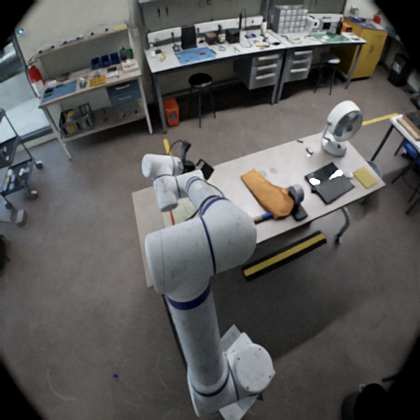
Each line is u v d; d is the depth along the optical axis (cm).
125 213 225.8
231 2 261.6
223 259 50.2
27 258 199.6
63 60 238.1
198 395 73.9
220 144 278.7
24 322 167.2
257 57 261.7
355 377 142.3
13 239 211.0
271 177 150.4
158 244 48.7
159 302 178.2
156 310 174.8
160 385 146.7
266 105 323.4
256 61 265.1
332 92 345.9
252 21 280.5
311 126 295.8
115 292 182.8
